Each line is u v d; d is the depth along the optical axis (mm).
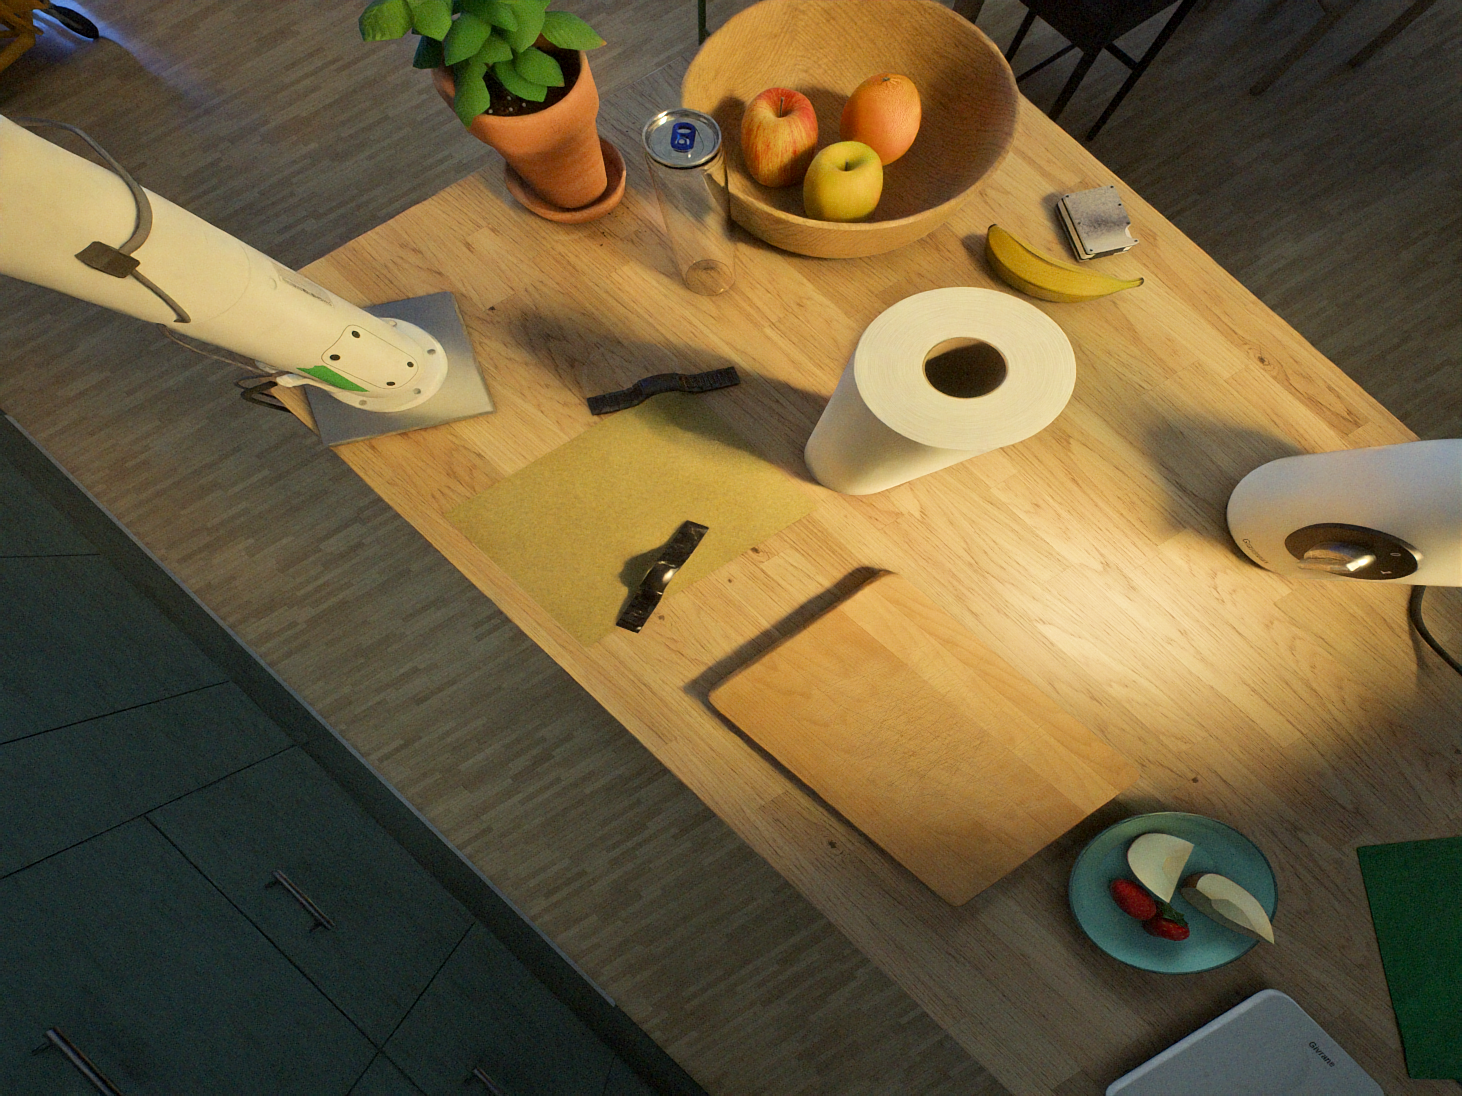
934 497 437
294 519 1335
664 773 1307
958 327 210
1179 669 431
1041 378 208
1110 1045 413
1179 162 1411
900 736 404
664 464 434
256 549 1329
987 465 439
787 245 408
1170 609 433
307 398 437
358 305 442
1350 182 1412
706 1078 1267
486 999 1025
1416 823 425
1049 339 210
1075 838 422
